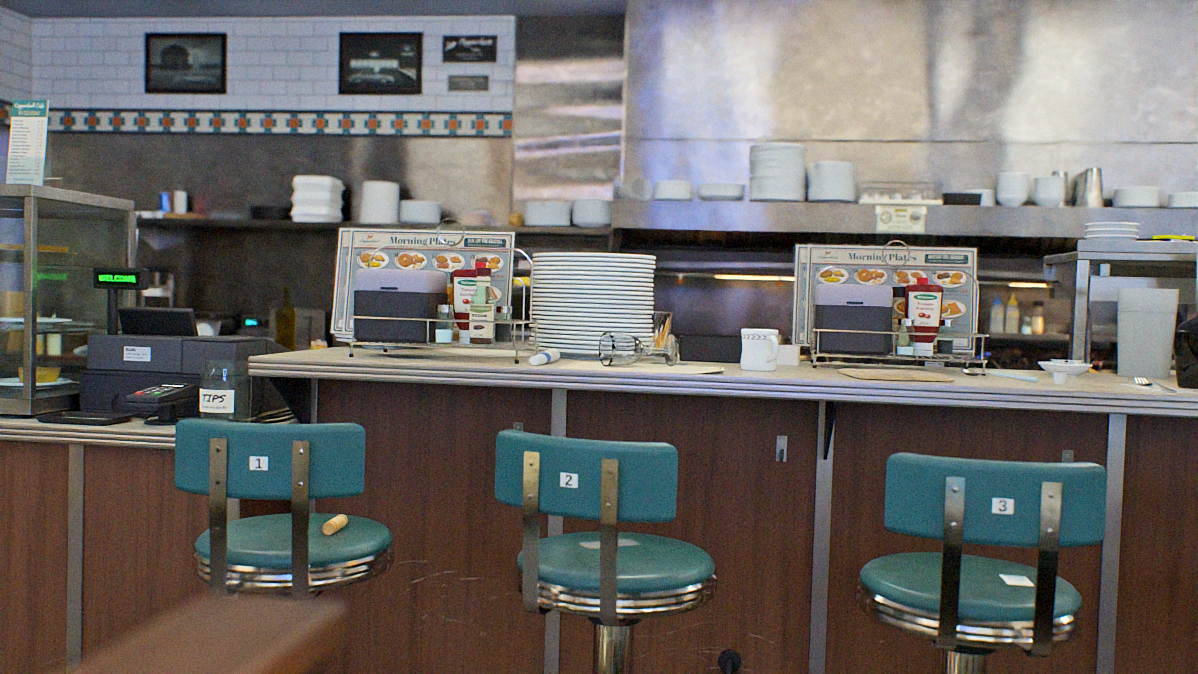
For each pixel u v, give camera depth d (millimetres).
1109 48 4650
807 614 2379
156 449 2338
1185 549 2257
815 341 2475
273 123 5698
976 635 1636
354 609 2538
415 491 2504
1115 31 4645
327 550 1851
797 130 4858
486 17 5505
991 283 4860
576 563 1800
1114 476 2266
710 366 2421
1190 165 4624
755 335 2314
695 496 2407
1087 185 4498
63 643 2389
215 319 5670
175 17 5754
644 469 1665
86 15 5797
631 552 1888
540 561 1814
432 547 2503
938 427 2322
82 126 5862
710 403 2394
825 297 2459
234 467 1760
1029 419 2293
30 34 5878
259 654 550
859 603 1818
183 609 622
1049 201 4507
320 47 5644
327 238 5678
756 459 2383
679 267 4978
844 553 2362
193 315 2651
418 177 5591
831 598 2370
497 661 2490
